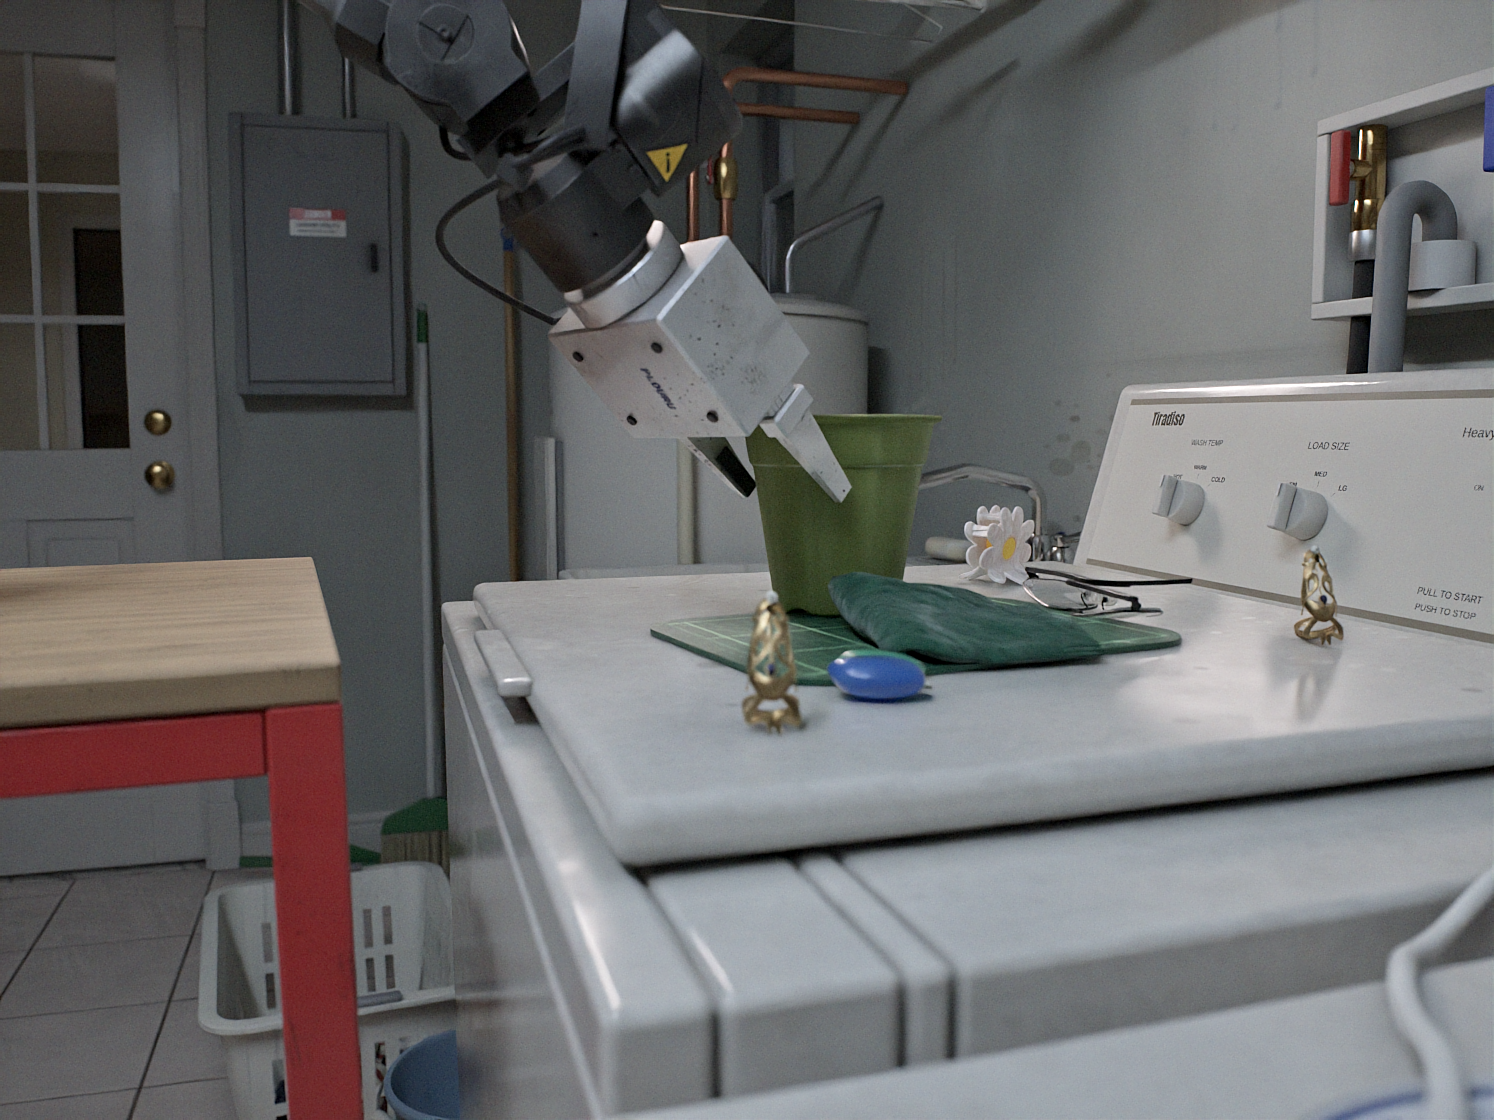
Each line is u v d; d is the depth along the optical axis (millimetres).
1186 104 1259
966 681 522
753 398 587
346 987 474
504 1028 525
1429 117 947
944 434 1832
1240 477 901
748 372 584
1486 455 702
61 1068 1945
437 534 2941
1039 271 1555
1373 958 342
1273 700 483
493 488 2969
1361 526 779
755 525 1743
